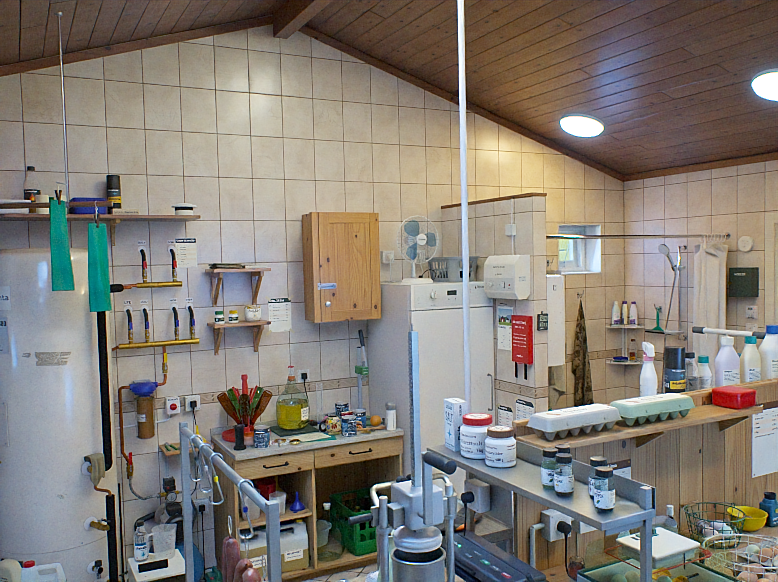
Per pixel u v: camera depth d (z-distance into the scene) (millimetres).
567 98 4636
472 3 3761
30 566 3180
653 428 2262
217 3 3806
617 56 3939
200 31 4204
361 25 4323
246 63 4354
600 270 5752
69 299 3412
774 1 3129
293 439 4092
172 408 4163
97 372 3544
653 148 5114
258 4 4078
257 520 4011
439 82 4882
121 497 4109
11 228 3800
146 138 4100
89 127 3959
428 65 4655
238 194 4361
